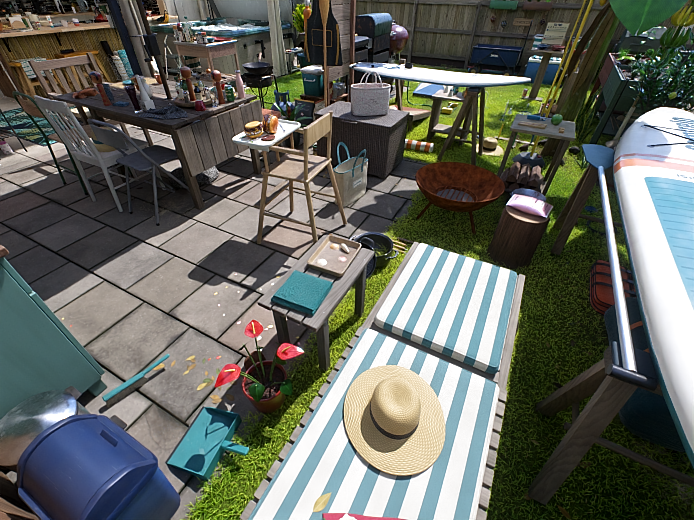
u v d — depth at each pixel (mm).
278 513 931
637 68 3622
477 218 2776
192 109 2596
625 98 3587
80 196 3002
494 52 6478
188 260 2330
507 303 1551
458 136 3905
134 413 1507
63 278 2180
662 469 1119
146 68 4376
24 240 2493
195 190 2730
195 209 2848
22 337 1204
